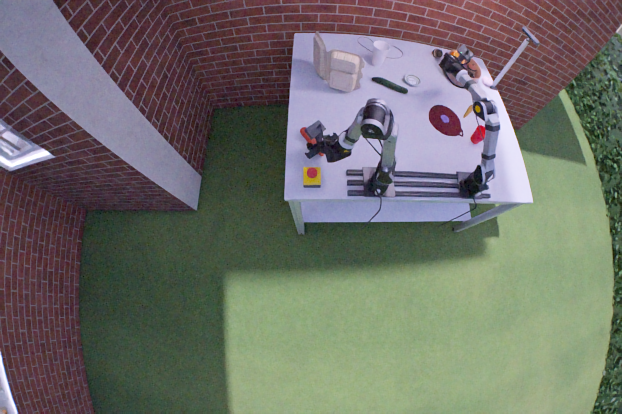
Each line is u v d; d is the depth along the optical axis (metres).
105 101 0.788
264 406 1.516
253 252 1.836
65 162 0.915
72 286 1.607
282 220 1.900
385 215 1.675
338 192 1.021
